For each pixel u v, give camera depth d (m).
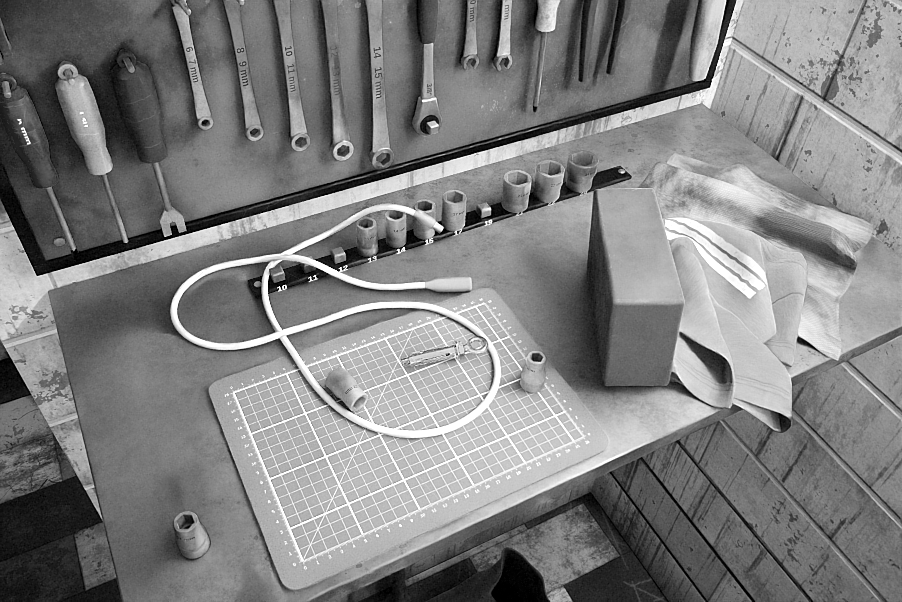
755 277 0.815
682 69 1.007
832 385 1.073
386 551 0.625
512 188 0.884
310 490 0.657
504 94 0.896
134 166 0.741
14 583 1.662
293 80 0.748
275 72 0.745
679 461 1.474
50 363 0.871
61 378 0.892
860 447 1.062
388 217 0.836
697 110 1.083
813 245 0.871
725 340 0.780
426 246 0.873
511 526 1.774
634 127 1.049
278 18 0.703
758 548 1.338
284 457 0.678
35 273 0.760
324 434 0.695
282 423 0.701
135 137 0.695
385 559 0.621
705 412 0.731
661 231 0.729
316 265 0.815
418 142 0.883
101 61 0.663
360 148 0.851
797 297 0.808
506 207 0.907
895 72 0.850
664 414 0.727
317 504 0.648
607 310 0.694
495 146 0.934
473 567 1.724
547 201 0.921
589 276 0.827
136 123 0.681
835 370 1.059
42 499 1.798
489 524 0.659
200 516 0.640
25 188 0.705
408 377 0.742
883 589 1.106
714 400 0.735
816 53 0.931
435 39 0.786
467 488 0.663
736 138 1.040
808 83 0.955
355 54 0.772
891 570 1.081
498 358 0.755
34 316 0.821
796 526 1.232
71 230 0.754
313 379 0.729
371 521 0.639
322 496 0.653
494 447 0.692
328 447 0.686
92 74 0.667
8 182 0.688
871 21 0.857
